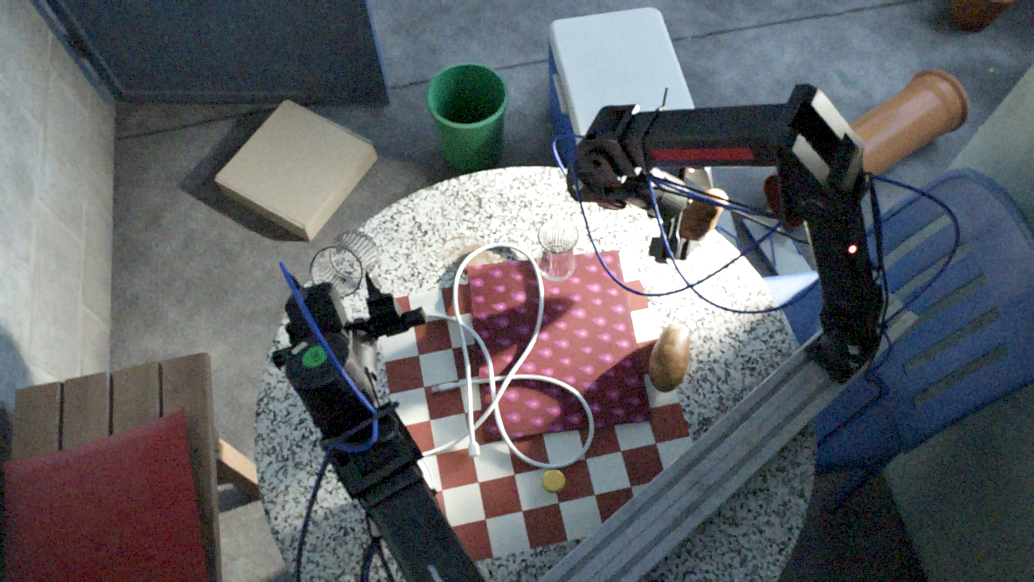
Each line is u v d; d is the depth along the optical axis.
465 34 2.356
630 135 0.874
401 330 0.814
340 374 0.631
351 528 1.026
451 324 1.153
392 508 0.638
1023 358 1.087
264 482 1.054
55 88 1.888
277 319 1.949
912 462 1.628
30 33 1.805
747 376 1.112
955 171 1.191
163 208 2.097
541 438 1.076
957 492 1.486
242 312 1.959
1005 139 1.181
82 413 1.390
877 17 2.372
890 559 1.679
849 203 0.785
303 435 1.082
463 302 1.168
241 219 2.079
